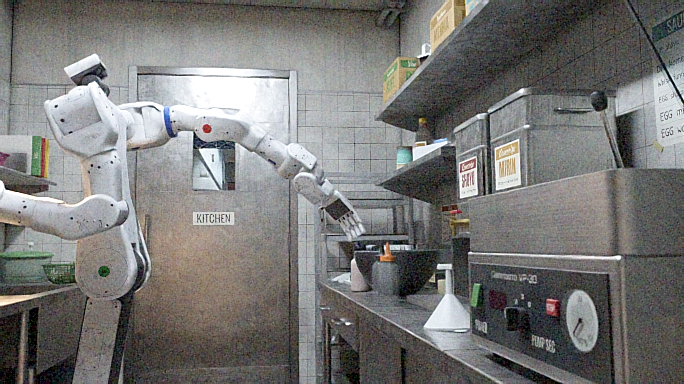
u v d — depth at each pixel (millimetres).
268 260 3665
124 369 3487
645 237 596
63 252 3501
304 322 3664
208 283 3603
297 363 3630
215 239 3630
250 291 3634
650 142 1430
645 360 585
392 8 3584
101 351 1679
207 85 3702
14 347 2313
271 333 3630
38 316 2293
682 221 603
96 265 1646
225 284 3616
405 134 3747
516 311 789
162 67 3664
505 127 1549
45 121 3548
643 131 1455
